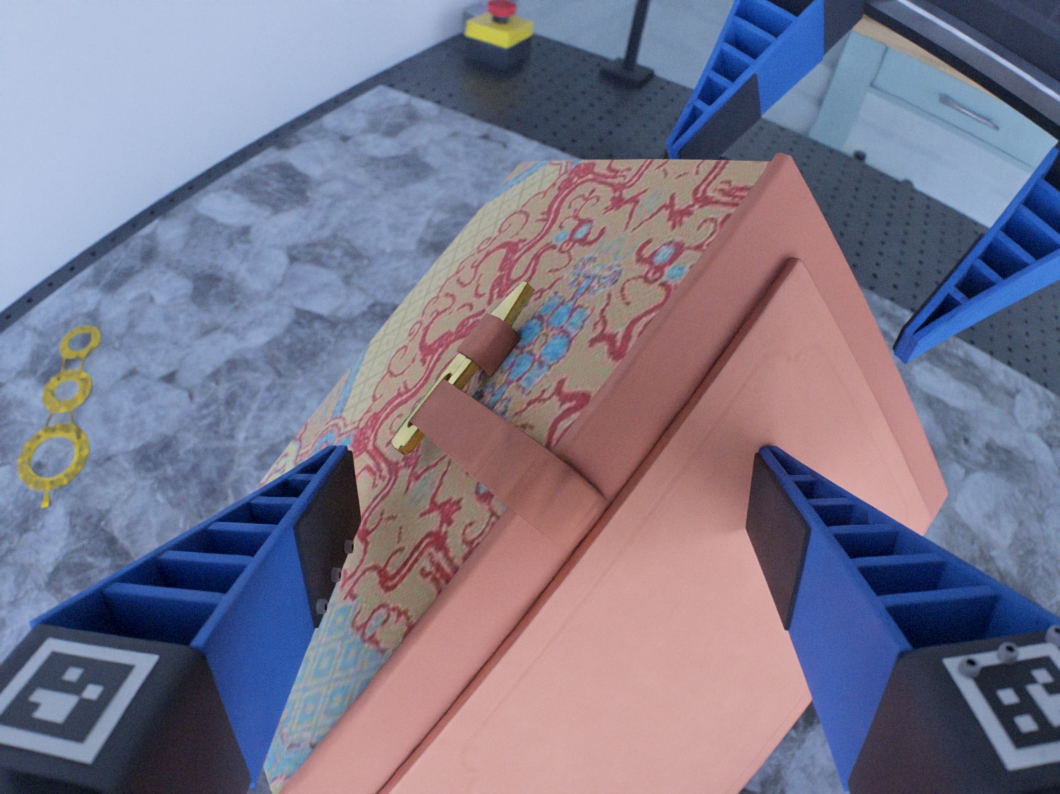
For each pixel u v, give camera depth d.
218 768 0.073
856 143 1.868
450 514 0.123
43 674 0.065
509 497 0.107
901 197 0.811
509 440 0.113
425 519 0.128
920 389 0.583
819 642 0.094
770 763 0.366
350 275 0.587
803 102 1.874
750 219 0.116
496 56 0.874
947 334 0.150
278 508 0.110
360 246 0.613
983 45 0.152
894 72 1.319
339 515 0.124
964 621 0.080
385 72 0.846
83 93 0.493
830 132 1.499
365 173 0.688
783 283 0.120
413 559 0.123
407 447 0.137
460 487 0.126
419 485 0.136
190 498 0.434
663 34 1.967
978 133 1.298
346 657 0.118
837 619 0.088
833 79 1.409
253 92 0.674
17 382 0.473
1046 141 1.215
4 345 0.494
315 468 0.127
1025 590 0.456
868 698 0.076
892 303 0.658
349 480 0.131
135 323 0.525
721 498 0.128
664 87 0.908
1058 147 0.133
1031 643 0.067
